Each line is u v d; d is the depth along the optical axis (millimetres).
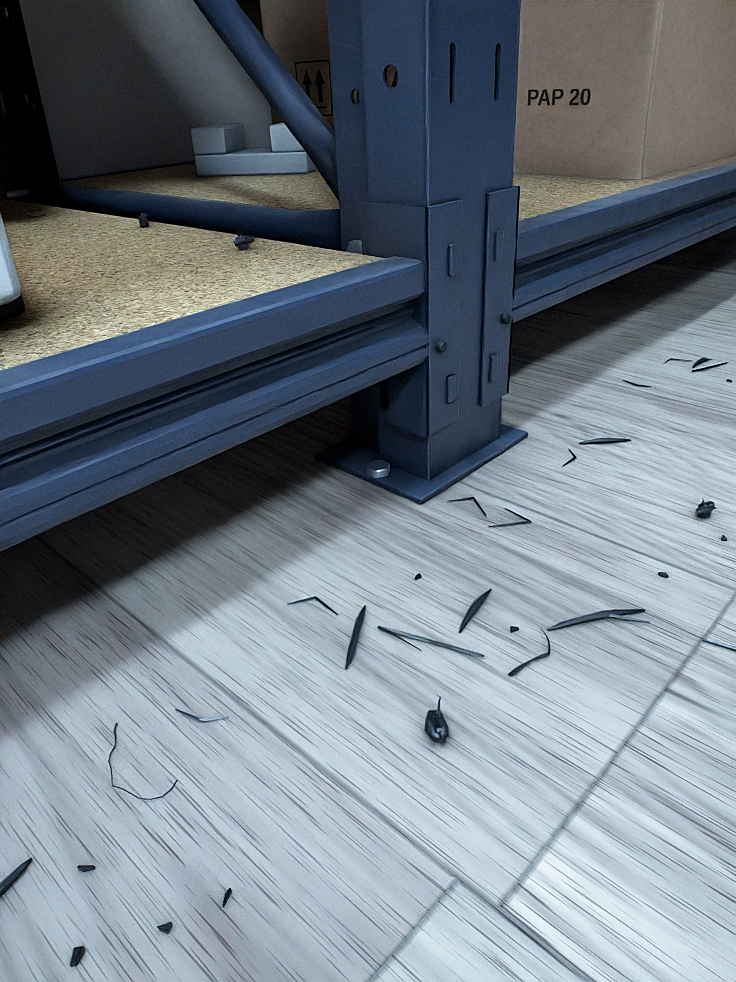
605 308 705
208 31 891
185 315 287
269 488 421
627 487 405
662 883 208
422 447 406
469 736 258
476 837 224
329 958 194
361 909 205
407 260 348
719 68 629
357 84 345
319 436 479
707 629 301
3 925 204
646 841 220
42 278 358
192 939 200
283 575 347
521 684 279
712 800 231
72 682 290
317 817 232
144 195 561
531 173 637
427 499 400
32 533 242
